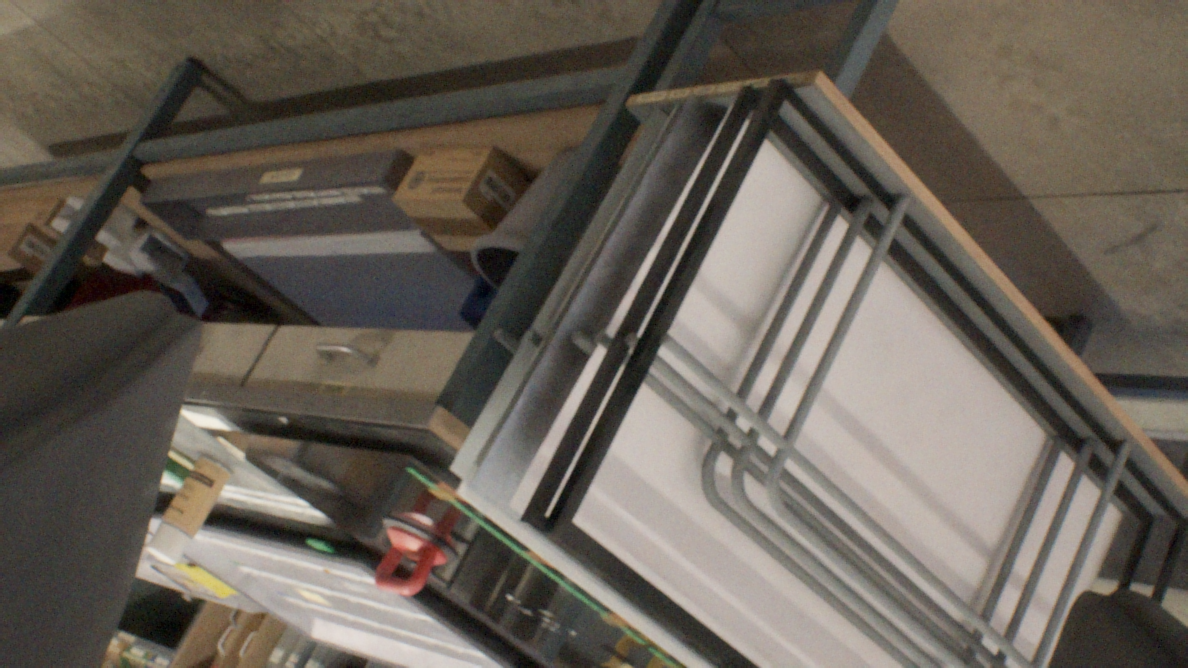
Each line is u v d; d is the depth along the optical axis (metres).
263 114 3.624
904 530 2.256
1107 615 0.064
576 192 2.172
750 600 2.101
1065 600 2.236
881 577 2.178
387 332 2.293
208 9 3.292
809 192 2.126
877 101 2.471
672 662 2.336
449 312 3.195
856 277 2.181
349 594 3.184
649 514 2.000
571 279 2.080
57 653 0.055
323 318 3.607
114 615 0.065
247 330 2.594
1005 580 2.326
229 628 6.383
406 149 2.730
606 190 2.397
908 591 2.144
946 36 2.257
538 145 2.491
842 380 2.175
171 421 0.065
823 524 2.114
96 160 3.630
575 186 2.172
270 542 2.929
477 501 1.962
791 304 2.069
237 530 3.047
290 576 3.334
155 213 3.450
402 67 3.114
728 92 2.035
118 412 0.053
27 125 4.454
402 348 2.241
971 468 2.328
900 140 2.532
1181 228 2.378
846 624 2.201
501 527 2.126
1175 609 3.601
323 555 2.790
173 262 3.803
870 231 2.117
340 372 2.318
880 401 2.217
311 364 2.388
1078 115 2.267
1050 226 2.539
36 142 4.545
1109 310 2.667
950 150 2.491
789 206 2.107
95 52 3.771
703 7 2.245
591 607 2.277
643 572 1.999
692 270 1.858
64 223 3.796
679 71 2.197
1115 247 2.503
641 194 2.026
